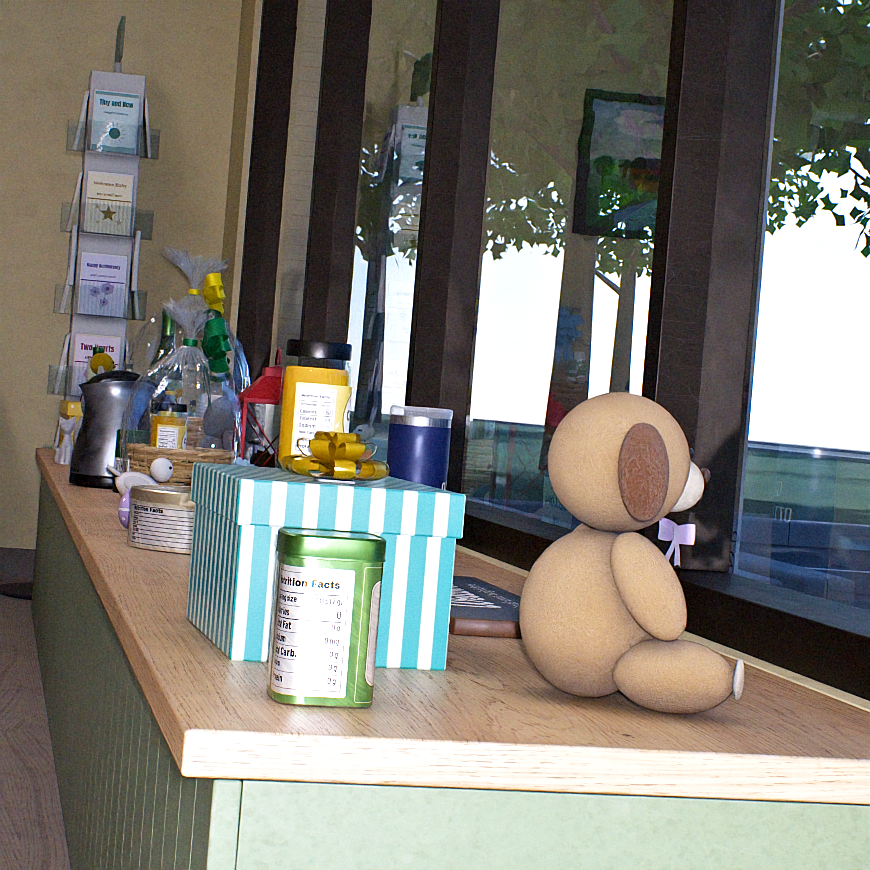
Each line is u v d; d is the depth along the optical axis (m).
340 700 1.396
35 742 3.705
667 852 1.329
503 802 1.306
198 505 1.833
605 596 1.486
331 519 1.607
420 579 1.631
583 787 1.317
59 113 6.526
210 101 6.624
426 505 1.626
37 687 4.354
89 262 6.115
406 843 1.293
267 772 1.274
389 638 1.626
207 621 1.726
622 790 1.323
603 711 1.483
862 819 1.357
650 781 1.326
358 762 1.286
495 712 1.435
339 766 1.283
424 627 1.633
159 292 6.609
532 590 1.516
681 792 1.331
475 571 2.655
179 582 2.189
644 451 1.473
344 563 1.394
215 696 1.404
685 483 1.521
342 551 1.392
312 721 1.331
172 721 1.342
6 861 2.791
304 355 1.783
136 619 1.819
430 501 1.626
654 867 1.328
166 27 6.588
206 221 6.633
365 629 1.399
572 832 1.316
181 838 1.424
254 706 1.374
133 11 6.564
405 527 1.622
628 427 1.491
